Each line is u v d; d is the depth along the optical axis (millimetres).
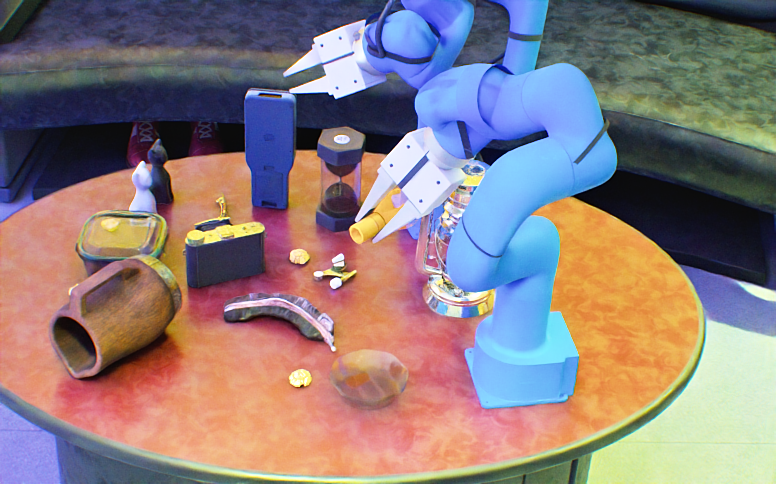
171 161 2596
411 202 2126
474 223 1866
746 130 2959
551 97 1824
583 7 3366
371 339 2221
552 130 1844
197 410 2075
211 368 2149
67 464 2349
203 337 2206
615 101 3032
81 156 3492
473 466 2010
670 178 3047
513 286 2030
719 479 2761
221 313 2255
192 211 2473
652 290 2355
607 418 2102
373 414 2086
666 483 2747
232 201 2503
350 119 3132
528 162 1786
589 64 3142
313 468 1992
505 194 1795
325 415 2079
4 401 2090
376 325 2249
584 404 2124
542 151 1799
